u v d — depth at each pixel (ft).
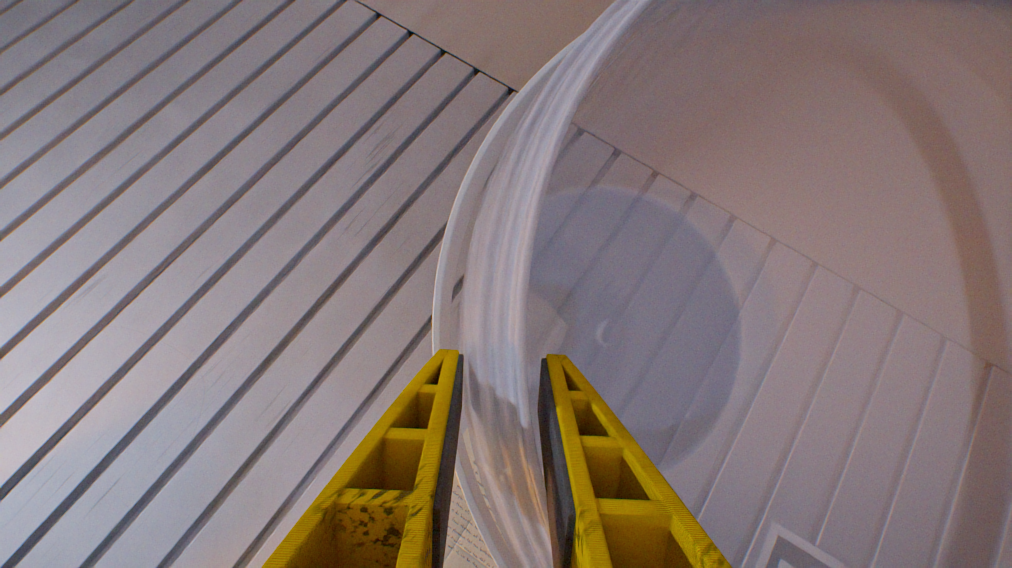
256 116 2.378
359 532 0.249
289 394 1.937
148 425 1.862
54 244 2.093
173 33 2.519
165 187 2.213
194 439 1.859
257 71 2.482
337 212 2.232
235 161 2.284
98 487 1.777
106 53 2.447
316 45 2.555
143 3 2.574
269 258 2.129
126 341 1.965
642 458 0.288
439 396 0.340
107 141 2.274
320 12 2.636
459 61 2.584
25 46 2.428
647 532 0.250
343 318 2.059
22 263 2.046
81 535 1.721
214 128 2.338
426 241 2.209
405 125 2.419
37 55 2.414
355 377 1.978
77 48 2.445
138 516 1.756
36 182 2.178
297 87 2.479
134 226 2.137
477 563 1.777
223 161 2.279
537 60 2.327
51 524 1.761
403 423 0.324
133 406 1.882
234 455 1.847
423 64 2.560
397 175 2.317
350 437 1.898
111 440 1.835
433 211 2.264
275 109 2.436
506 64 2.446
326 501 0.243
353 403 1.943
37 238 2.088
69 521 1.734
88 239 2.102
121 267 2.069
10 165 2.198
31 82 2.358
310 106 2.420
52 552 1.697
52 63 2.404
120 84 2.388
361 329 2.083
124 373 1.960
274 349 1.998
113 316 2.027
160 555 1.717
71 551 1.703
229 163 2.278
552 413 0.333
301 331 2.031
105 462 1.827
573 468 0.276
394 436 0.297
